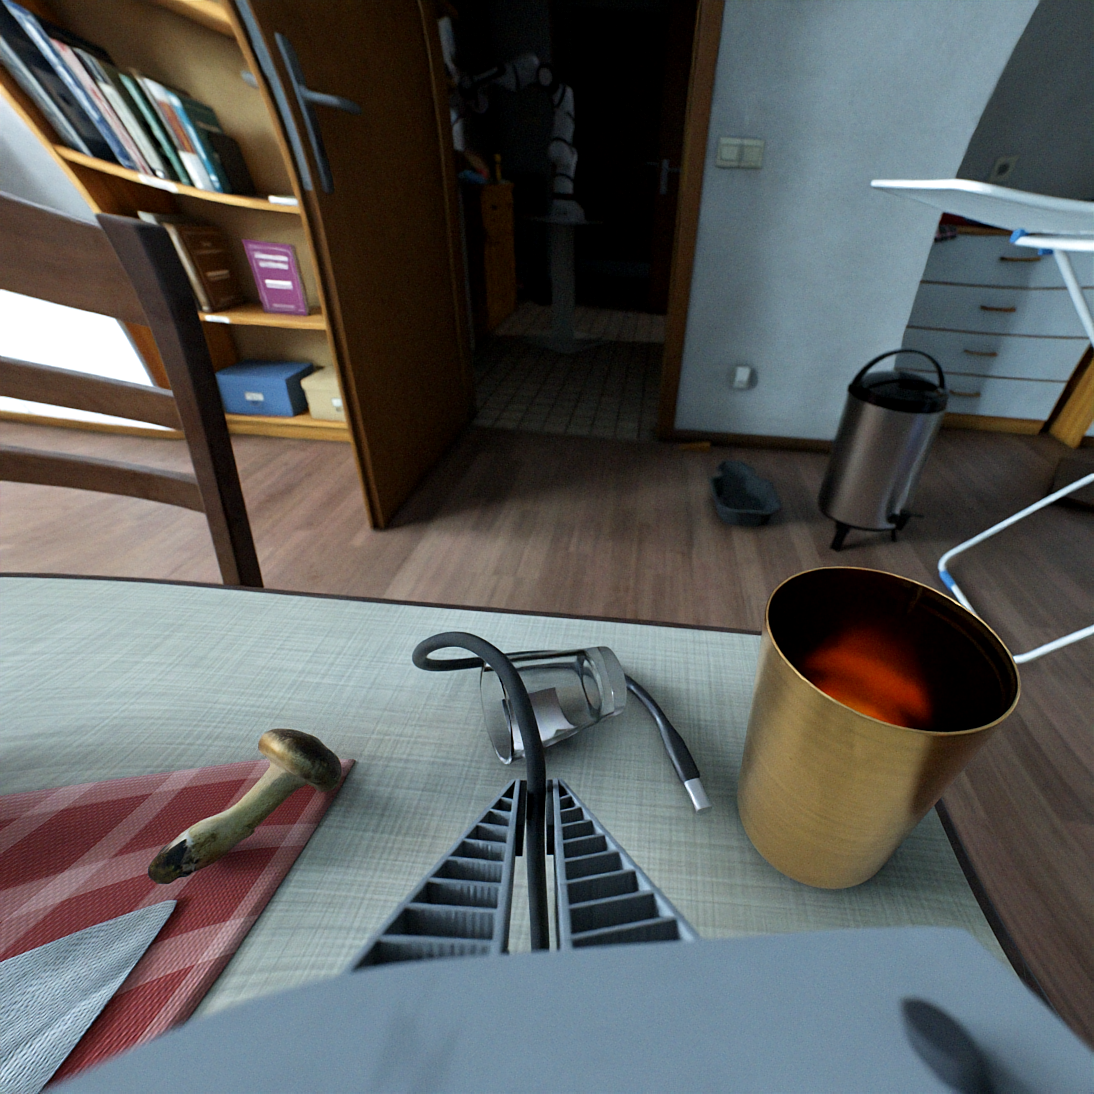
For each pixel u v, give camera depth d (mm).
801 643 233
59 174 2105
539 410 2674
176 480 623
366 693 296
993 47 1750
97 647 314
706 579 1628
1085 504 2107
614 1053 56
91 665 304
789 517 1958
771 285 2100
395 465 1780
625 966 67
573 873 128
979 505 2115
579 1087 54
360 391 1526
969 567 1760
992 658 189
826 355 2225
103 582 358
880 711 239
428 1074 55
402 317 1740
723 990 64
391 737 275
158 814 239
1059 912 943
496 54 4712
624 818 247
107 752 263
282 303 2060
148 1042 64
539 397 2822
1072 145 2546
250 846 228
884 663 231
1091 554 1867
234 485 620
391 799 248
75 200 2136
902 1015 61
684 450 2387
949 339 2547
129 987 200
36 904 221
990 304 2457
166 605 343
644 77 5138
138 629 325
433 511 1854
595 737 281
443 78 1915
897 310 2118
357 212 1427
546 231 5392
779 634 222
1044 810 1079
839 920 217
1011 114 2490
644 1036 58
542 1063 56
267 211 2054
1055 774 1146
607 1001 62
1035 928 919
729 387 2317
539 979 65
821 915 218
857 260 2035
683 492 2069
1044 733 1230
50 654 310
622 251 5933
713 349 2238
